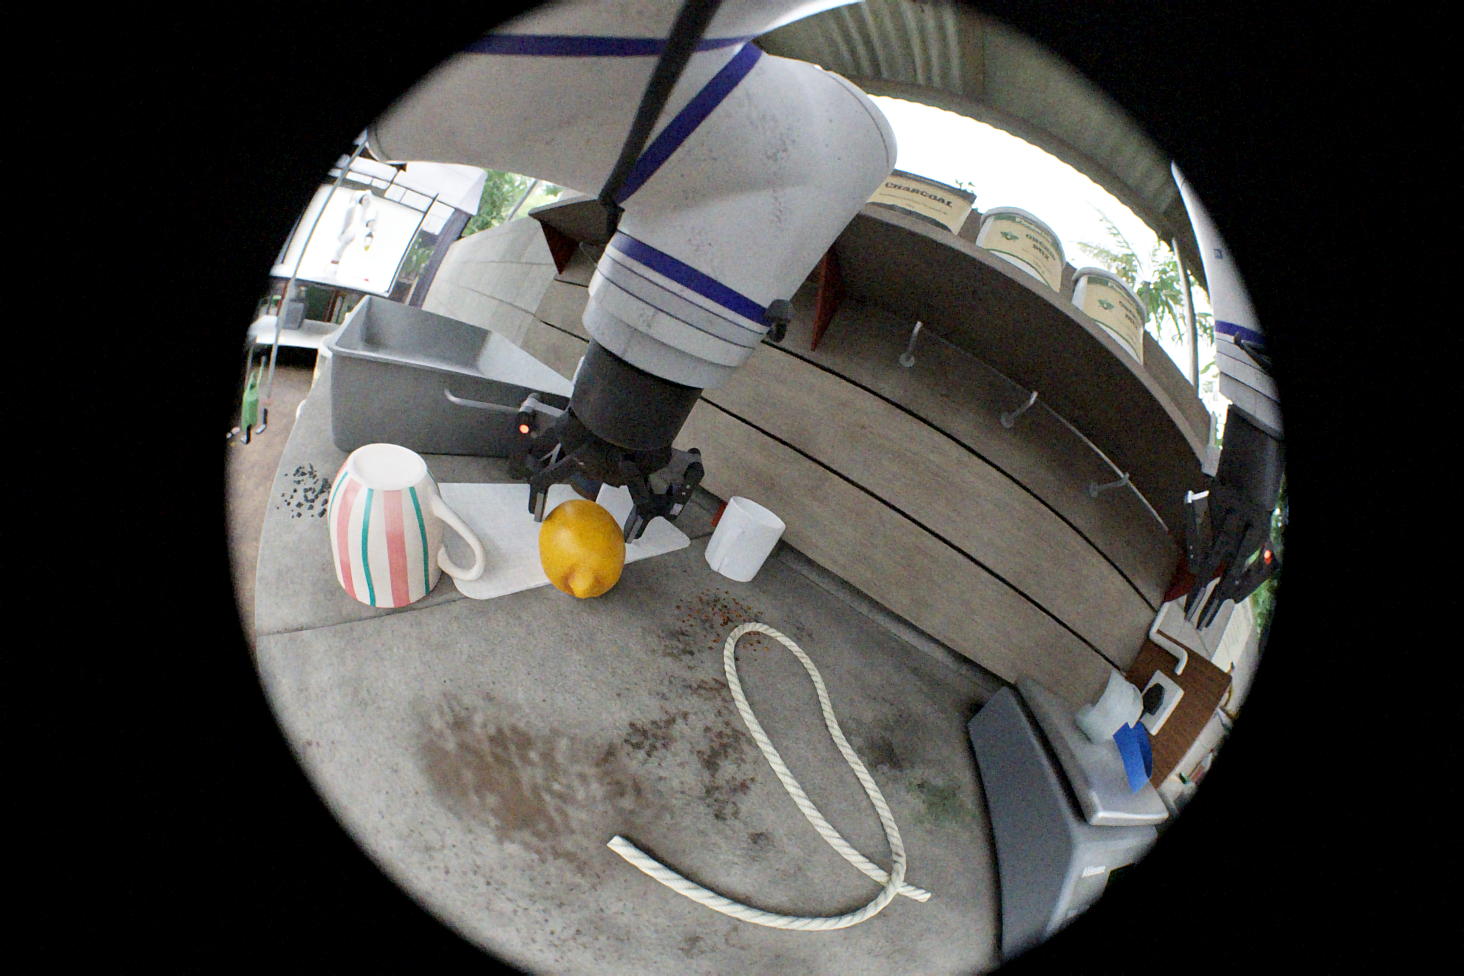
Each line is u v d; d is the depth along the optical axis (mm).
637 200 85
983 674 434
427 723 72
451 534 188
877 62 357
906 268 301
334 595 65
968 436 399
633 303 112
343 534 70
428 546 128
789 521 495
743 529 395
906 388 429
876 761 208
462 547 187
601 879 57
